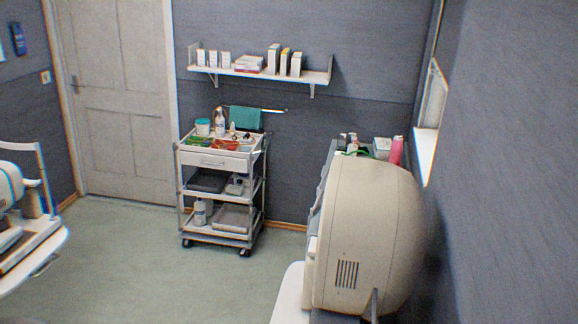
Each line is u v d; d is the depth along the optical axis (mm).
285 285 1934
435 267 1639
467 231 1275
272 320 1750
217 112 3053
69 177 3721
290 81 3066
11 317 2627
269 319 2721
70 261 3102
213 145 3007
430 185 1968
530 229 843
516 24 1086
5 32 2874
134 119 3521
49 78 3290
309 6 2829
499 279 971
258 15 2914
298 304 1836
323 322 1610
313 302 1531
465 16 1701
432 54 2545
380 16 2773
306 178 3372
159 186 3741
